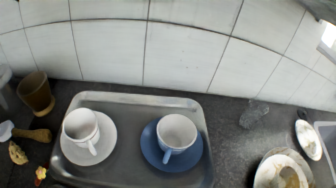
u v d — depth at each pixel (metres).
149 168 0.270
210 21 0.289
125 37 0.315
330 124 0.490
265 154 0.329
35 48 0.294
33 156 0.211
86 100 0.350
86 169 0.237
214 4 0.258
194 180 0.266
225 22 0.288
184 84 0.432
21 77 0.355
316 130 0.431
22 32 0.242
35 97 0.237
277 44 0.316
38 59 0.324
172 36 0.319
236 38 0.317
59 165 0.220
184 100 0.392
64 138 0.250
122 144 0.295
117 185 0.230
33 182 0.174
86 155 0.247
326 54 0.375
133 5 0.258
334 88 0.434
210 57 0.362
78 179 0.215
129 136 0.311
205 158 0.295
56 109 0.313
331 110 0.592
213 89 0.448
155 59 0.366
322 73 0.373
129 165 0.266
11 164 0.171
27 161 0.196
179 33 0.314
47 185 0.184
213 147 0.328
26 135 0.218
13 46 0.263
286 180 0.263
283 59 0.351
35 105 0.250
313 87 0.435
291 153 0.322
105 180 0.233
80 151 0.250
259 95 0.471
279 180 0.269
